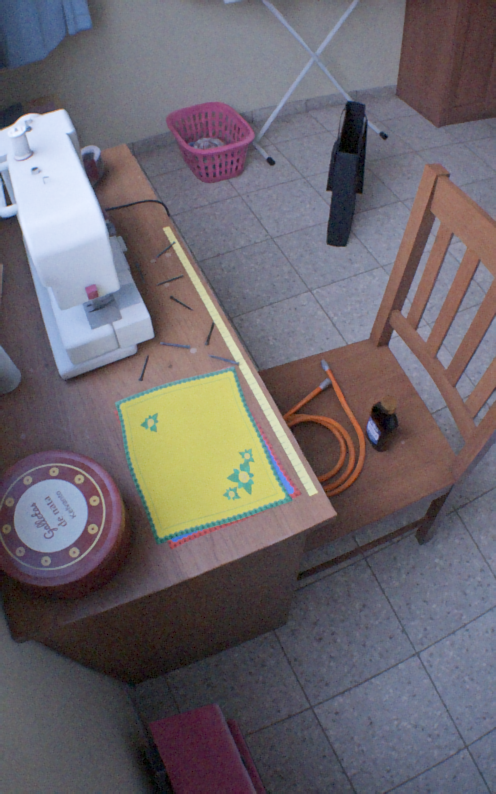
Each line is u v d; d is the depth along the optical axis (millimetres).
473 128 2651
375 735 1217
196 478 810
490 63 2369
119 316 877
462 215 921
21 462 750
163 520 775
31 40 1555
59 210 720
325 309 1971
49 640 770
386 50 2580
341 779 1158
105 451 840
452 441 1667
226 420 859
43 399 895
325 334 1910
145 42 2127
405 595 1421
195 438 845
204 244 2176
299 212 2263
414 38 2453
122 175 1217
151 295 1007
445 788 1113
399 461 1149
